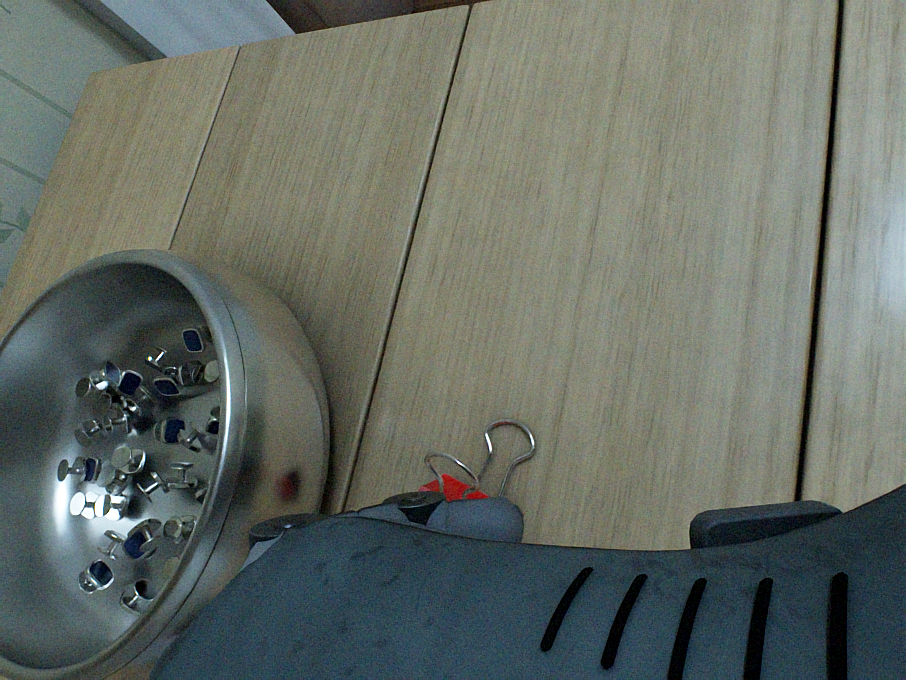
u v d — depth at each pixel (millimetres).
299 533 69
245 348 205
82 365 287
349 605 54
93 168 381
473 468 214
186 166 339
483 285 234
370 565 57
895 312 173
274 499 197
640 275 209
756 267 193
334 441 243
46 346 271
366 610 52
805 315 183
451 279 241
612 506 191
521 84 255
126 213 351
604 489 193
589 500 194
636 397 198
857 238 183
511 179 243
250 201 307
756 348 186
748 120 208
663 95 225
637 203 217
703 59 222
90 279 254
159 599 181
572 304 216
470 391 224
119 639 184
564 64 249
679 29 230
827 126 197
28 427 276
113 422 270
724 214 203
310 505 211
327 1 1171
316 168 293
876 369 171
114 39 459
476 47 272
